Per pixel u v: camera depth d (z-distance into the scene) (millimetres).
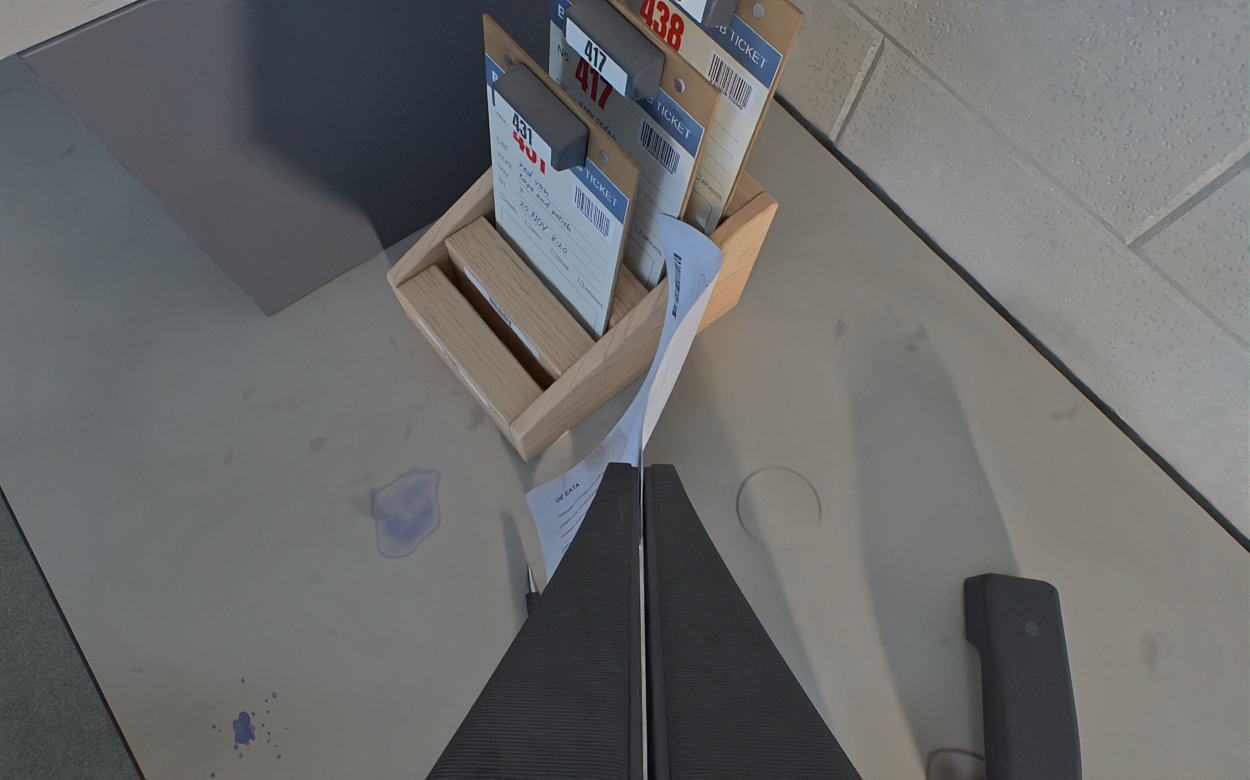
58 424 435
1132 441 475
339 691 388
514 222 403
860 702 398
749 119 315
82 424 436
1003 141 425
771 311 485
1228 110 321
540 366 416
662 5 317
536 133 286
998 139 426
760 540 428
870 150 515
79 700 1204
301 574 410
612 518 94
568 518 405
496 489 432
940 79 434
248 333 462
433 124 424
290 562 412
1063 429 463
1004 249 469
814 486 442
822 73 509
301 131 368
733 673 68
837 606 416
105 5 267
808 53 509
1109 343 445
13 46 259
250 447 435
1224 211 347
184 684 386
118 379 447
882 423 459
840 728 392
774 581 420
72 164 503
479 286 413
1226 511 447
